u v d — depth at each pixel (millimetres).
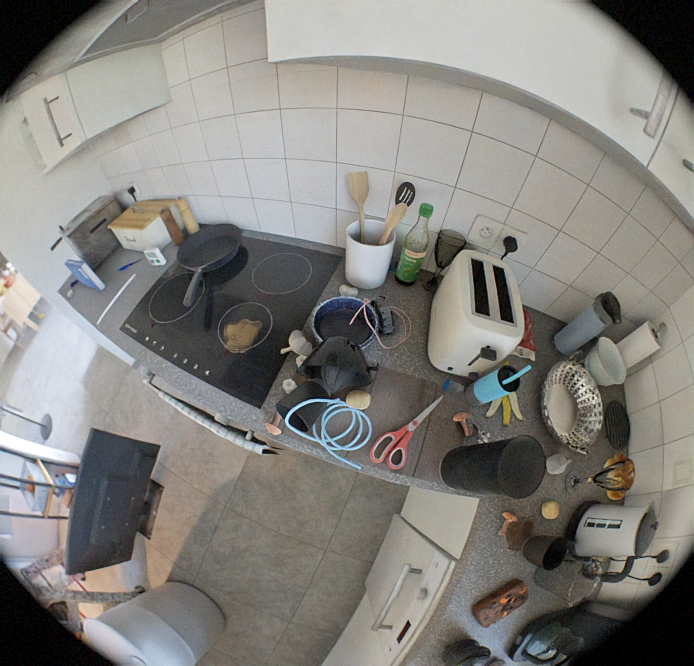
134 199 842
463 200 496
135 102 299
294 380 530
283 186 632
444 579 344
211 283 680
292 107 412
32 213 415
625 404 464
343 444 458
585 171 283
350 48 120
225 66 313
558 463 372
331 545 941
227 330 591
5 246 321
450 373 536
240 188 675
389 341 593
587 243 408
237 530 947
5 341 1212
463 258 495
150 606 331
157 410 1286
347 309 623
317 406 435
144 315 611
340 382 449
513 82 100
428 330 613
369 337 557
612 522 193
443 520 560
